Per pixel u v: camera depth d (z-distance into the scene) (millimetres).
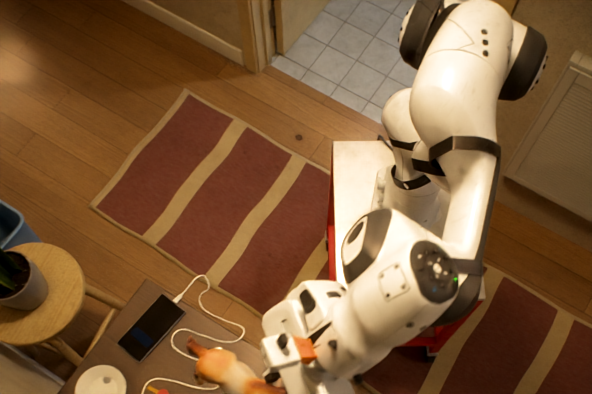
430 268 576
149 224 2218
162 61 2457
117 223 2220
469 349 2068
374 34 2497
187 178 2282
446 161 745
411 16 821
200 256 2178
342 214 1498
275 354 621
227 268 2163
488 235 2208
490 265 2170
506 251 2187
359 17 2525
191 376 1234
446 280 583
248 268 2164
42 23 2521
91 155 2320
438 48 714
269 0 2189
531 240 2201
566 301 2126
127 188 2266
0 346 1861
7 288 1528
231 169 2293
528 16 1511
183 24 2440
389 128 1181
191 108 2377
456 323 1631
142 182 2275
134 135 2347
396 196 1342
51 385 1728
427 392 2020
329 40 2488
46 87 2419
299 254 2182
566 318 2099
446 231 748
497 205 2246
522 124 1841
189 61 2457
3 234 2193
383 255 615
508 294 2128
